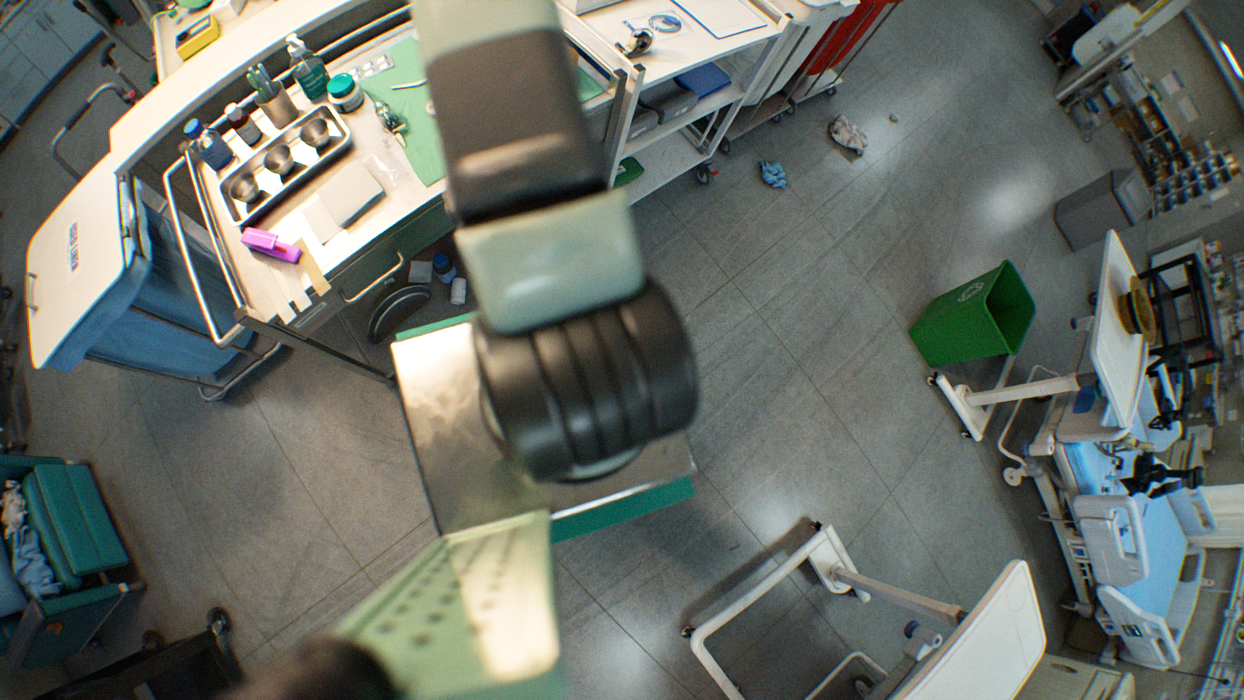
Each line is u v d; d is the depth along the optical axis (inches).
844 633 60.01
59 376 43.93
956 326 61.99
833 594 61.20
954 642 25.56
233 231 24.48
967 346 61.91
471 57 7.01
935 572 64.85
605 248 8.41
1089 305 91.86
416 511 54.71
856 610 61.17
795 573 61.06
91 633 30.86
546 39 7.08
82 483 36.32
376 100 28.26
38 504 26.76
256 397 53.40
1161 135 128.92
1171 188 117.30
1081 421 47.34
